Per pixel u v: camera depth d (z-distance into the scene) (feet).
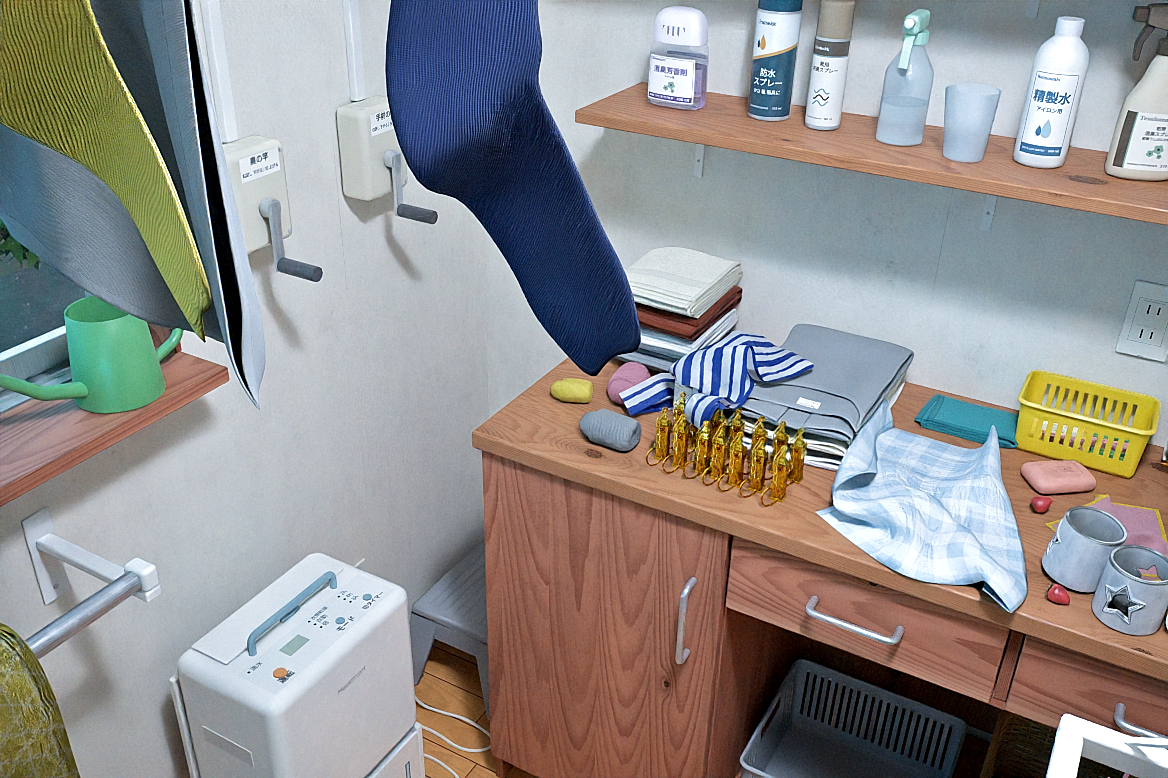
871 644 4.867
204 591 5.681
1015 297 5.583
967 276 5.663
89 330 4.408
